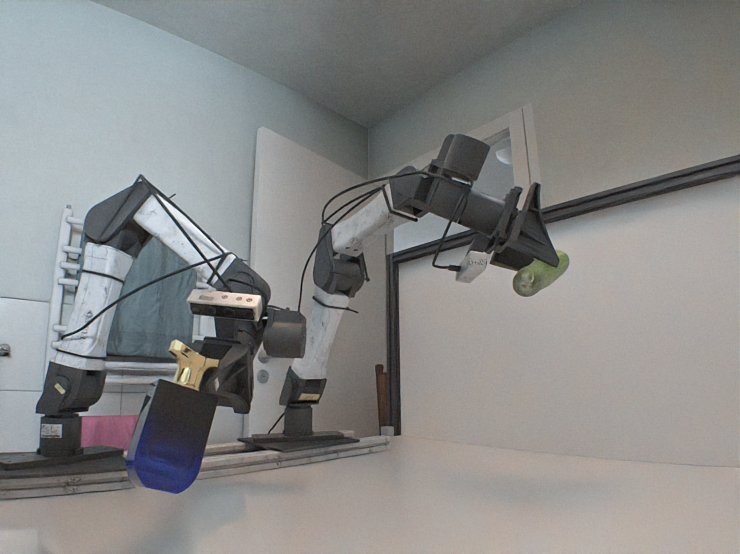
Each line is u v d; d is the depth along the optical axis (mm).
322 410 1842
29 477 501
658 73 1332
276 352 612
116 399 1451
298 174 1882
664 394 752
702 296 720
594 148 1500
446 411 1124
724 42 1155
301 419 892
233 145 1902
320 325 848
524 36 1763
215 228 1799
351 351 2020
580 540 407
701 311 719
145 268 1470
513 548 399
